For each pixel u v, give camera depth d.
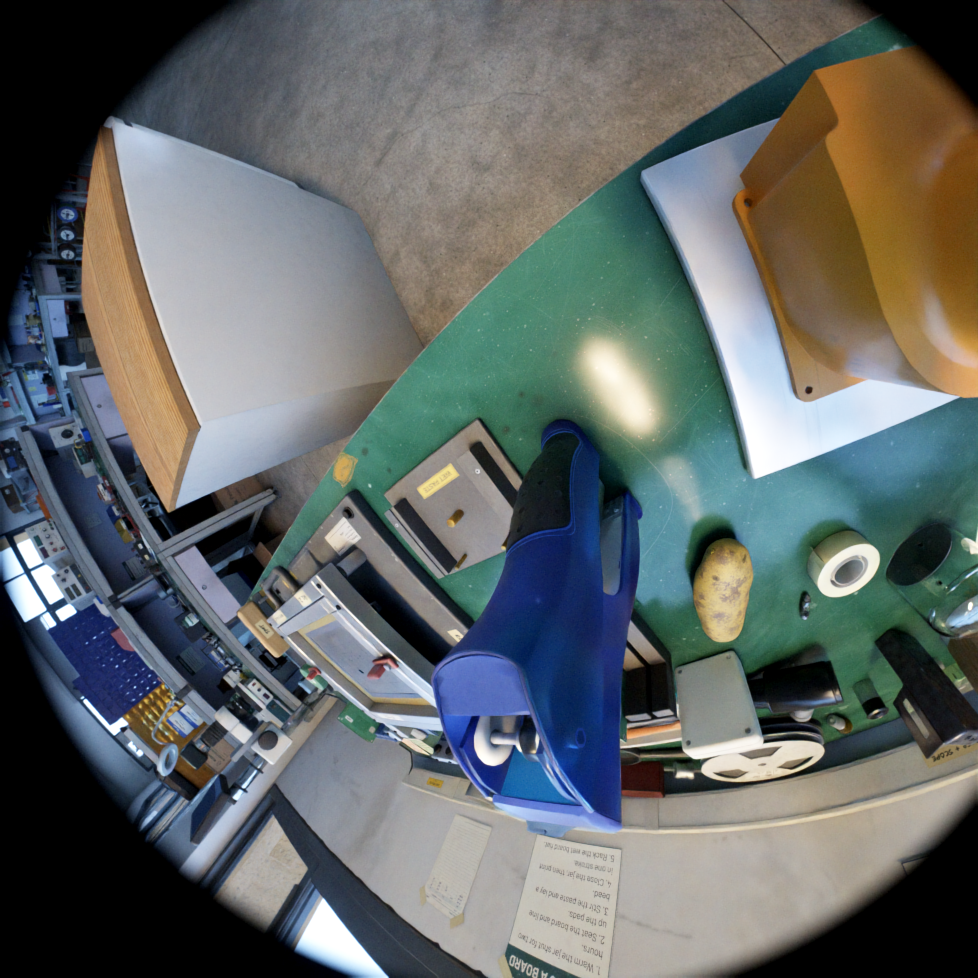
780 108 0.097
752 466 0.169
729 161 0.112
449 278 0.899
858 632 0.200
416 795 0.595
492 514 0.237
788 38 0.377
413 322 0.985
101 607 0.763
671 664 0.244
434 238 0.858
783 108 0.097
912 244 0.055
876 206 0.057
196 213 0.351
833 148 0.054
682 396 0.176
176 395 0.318
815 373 0.136
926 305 0.060
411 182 0.796
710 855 0.241
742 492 0.187
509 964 0.183
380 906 0.310
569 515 0.108
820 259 0.085
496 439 0.218
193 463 0.428
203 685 1.088
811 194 0.072
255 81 0.688
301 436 0.782
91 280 0.318
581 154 0.671
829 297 0.091
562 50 0.541
